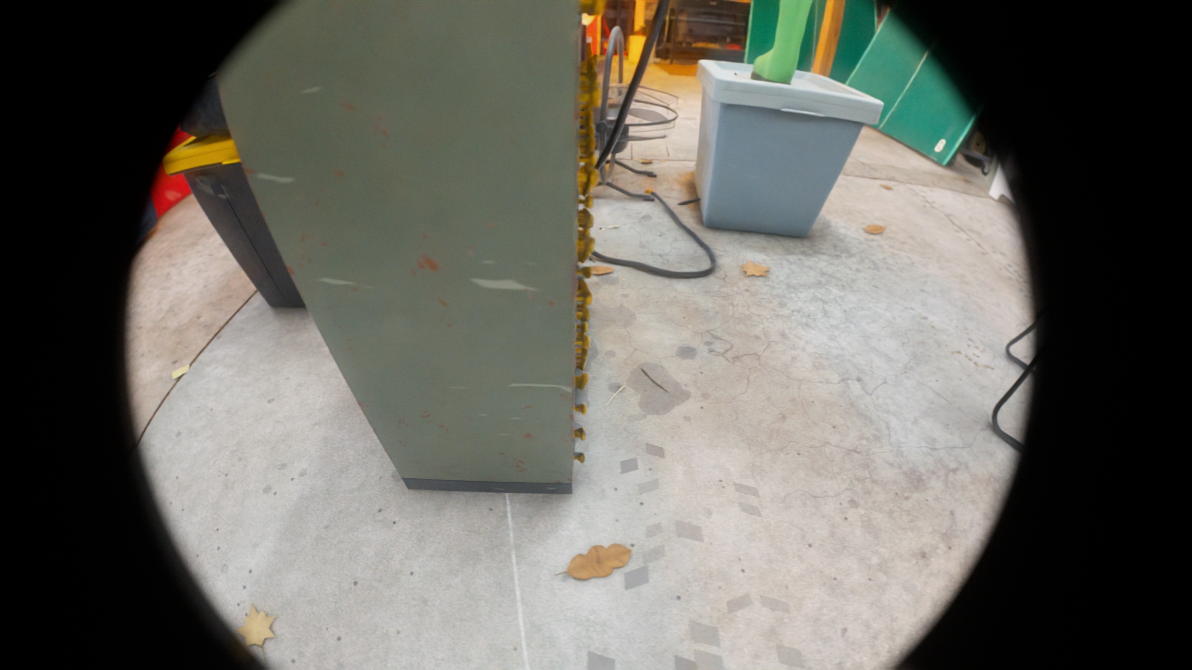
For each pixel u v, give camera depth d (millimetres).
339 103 234
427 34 210
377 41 211
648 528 541
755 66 1109
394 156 259
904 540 514
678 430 667
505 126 247
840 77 3966
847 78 3952
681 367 779
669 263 1078
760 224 1207
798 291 990
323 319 356
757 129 1008
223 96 221
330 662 397
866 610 447
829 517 548
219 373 738
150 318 872
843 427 671
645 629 446
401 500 563
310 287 332
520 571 496
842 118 915
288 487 566
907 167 1976
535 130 249
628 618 456
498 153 259
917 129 2276
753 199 1153
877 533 526
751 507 564
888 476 595
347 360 393
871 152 2140
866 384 750
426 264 317
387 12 200
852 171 1811
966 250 1237
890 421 680
